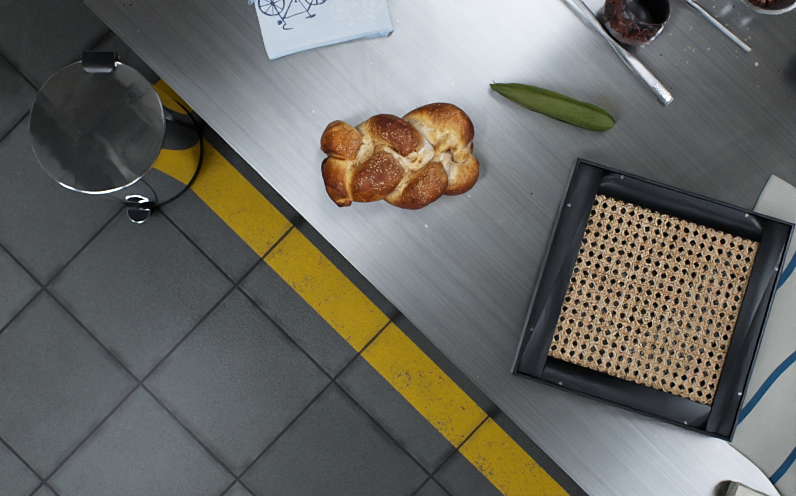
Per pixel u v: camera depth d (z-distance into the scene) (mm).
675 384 1287
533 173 1330
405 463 2107
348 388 2113
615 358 1290
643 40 1283
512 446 2109
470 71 1336
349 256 1325
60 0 2146
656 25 1267
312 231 2127
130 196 1894
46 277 2121
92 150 1773
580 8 1318
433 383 2114
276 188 1328
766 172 1331
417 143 1264
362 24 1325
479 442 2109
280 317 2119
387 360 2116
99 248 2124
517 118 1333
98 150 1773
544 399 1317
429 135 1284
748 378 1278
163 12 1338
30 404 2110
